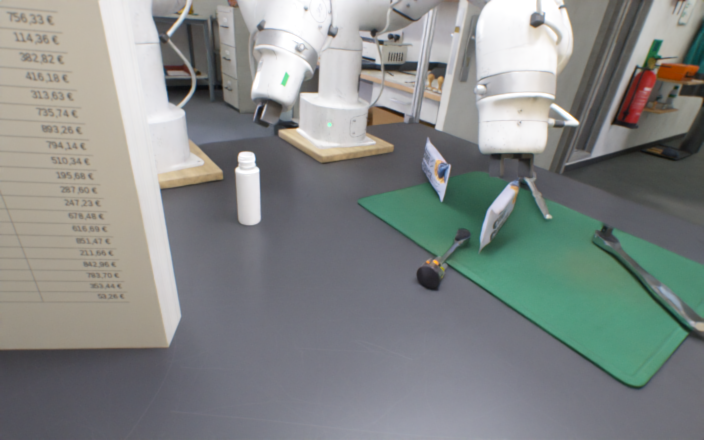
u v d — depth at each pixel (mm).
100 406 264
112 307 288
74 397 268
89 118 221
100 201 246
